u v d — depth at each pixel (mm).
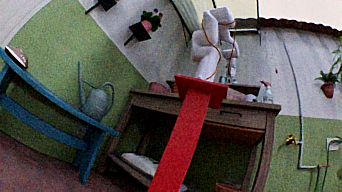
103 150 925
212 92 482
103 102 720
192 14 1742
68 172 518
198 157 1027
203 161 985
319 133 514
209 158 978
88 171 558
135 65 1188
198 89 502
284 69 1043
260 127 512
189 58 1891
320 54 784
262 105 544
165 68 1623
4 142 199
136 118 1258
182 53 1989
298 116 735
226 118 634
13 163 177
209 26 609
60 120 623
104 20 828
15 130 324
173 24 1689
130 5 1013
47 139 526
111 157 825
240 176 760
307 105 715
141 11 1146
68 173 507
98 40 823
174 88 959
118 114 1062
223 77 1251
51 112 567
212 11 635
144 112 1255
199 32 641
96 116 680
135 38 1142
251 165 706
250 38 1553
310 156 483
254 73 1230
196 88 505
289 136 686
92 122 589
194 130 419
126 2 966
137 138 1285
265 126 502
